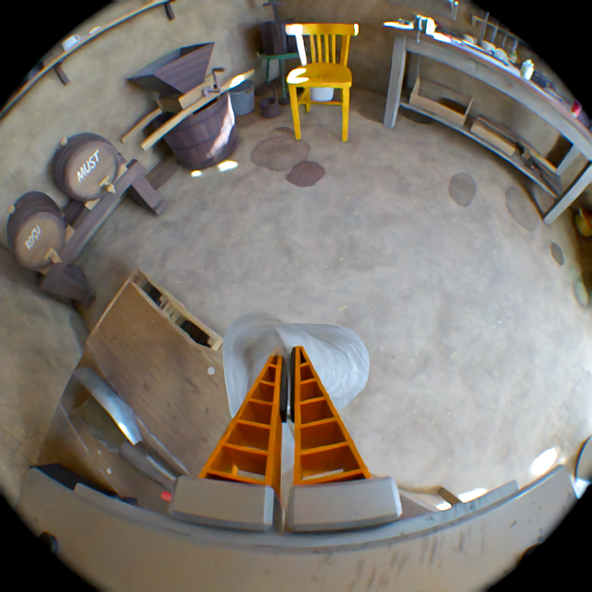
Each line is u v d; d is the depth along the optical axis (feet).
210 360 1.037
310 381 0.281
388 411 3.178
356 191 4.421
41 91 1.798
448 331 3.416
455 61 2.517
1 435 0.872
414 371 3.308
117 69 2.869
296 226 4.294
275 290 3.952
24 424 1.237
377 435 3.087
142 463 0.763
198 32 3.489
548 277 3.388
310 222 4.290
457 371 3.204
